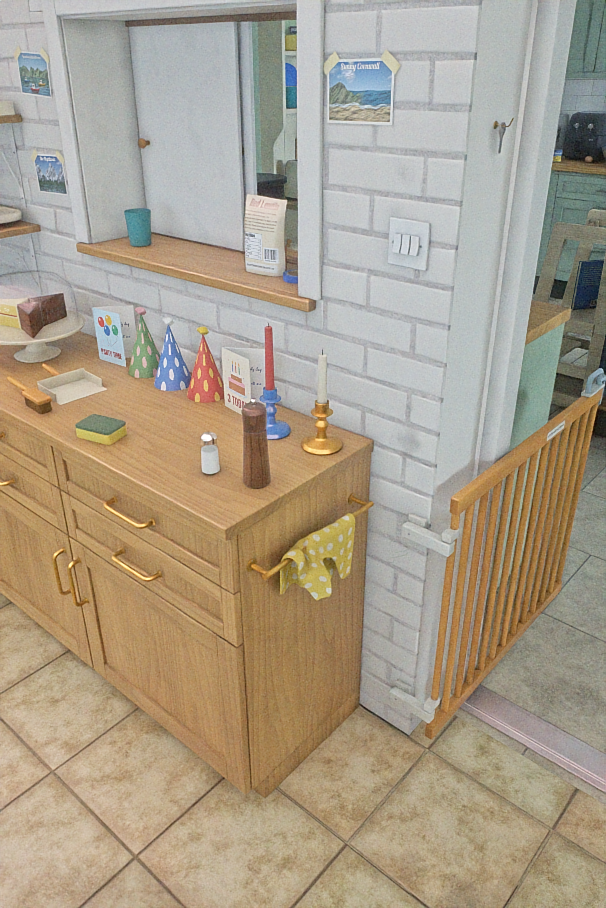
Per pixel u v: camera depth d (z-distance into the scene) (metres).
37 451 1.757
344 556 1.531
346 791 1.752
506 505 1.716
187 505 1.361
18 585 2.191
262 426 1.357
